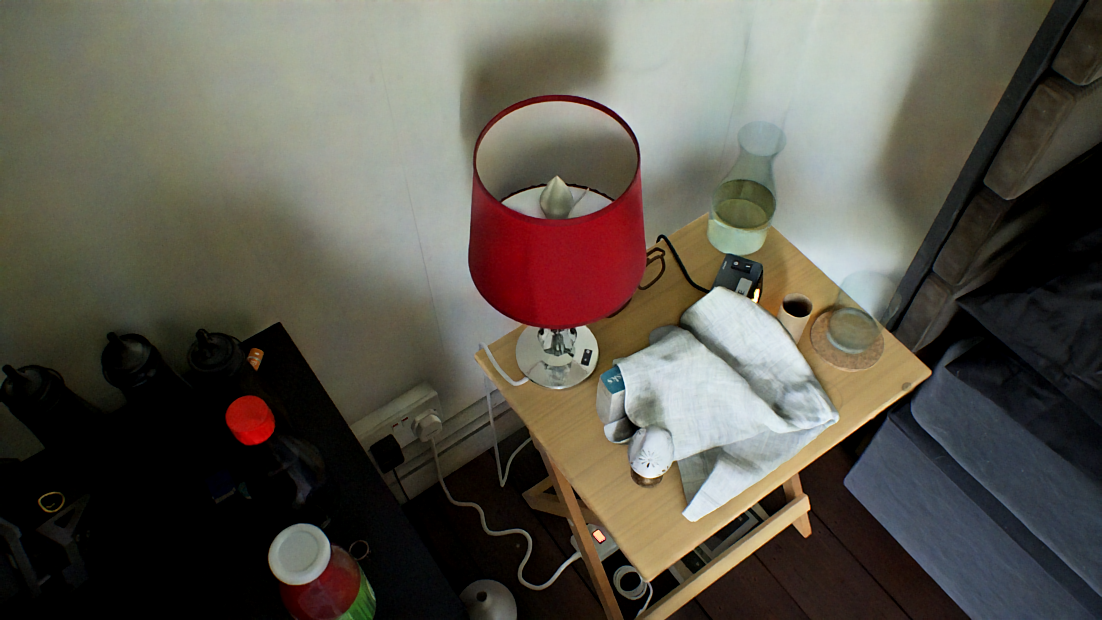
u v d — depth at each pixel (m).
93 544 0.895
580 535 1.379
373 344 1.306
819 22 1.387
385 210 1.111
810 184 1.600
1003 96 0.943
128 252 0.924
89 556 0.889
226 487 0.920
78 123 0.792
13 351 0.929
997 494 1.286
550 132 0.978
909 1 1.231
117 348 0.781
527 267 0.898
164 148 0.861
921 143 1.339
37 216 0.834
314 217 1.046
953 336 1.234
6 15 0.697
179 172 0.891
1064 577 1.265
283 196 0.995
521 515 1.699
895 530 1.562
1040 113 0.916
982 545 1.371
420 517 1.703
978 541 1.374
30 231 0.841
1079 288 0.895
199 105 0.850
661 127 1.352
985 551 1.372
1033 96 0.914
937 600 1.601
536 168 1.034
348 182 1.039
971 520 1.362
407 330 1.333
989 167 1.005
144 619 0.856
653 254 1.299
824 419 1.123
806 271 1.276
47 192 0.823
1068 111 0.898
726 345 1.147
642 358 1.085
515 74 1.077
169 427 0.862
